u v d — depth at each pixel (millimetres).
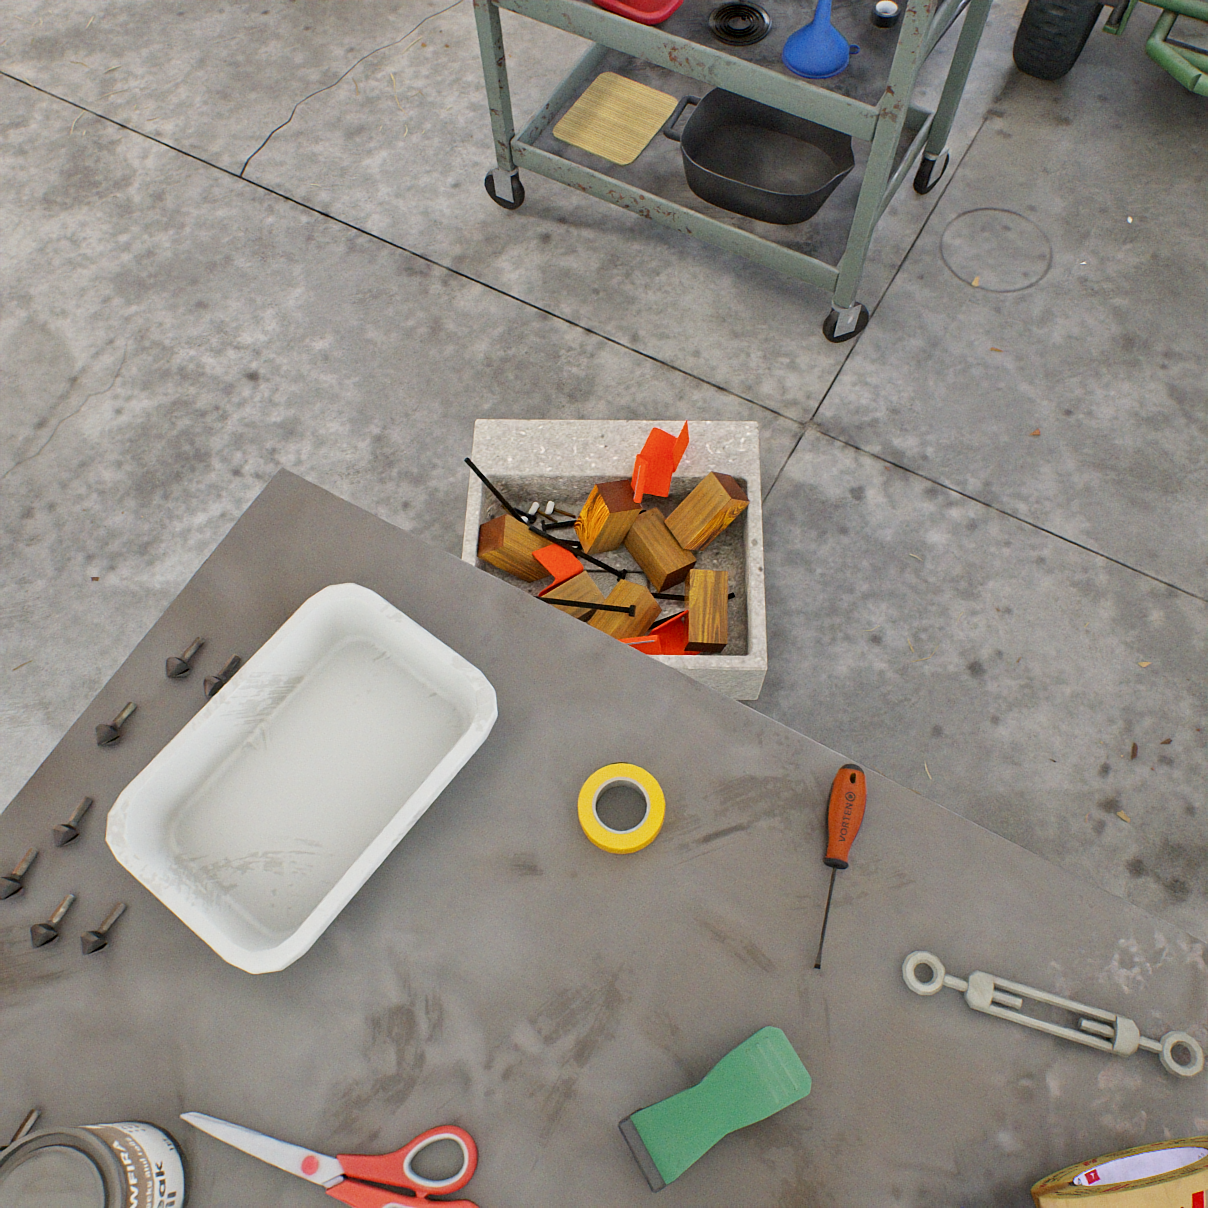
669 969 723
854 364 1957
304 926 693
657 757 786
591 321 2018
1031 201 2113
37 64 2370
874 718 1668
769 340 1986
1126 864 1562
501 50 1812
